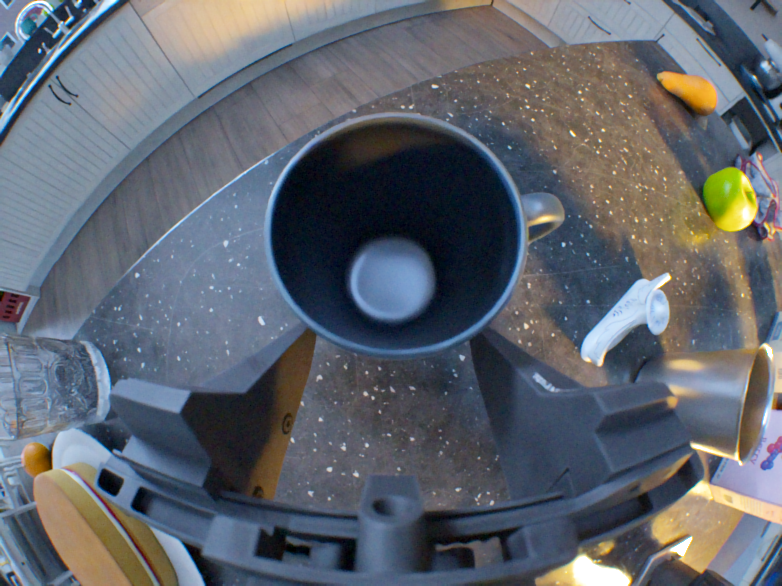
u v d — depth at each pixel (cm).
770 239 20.7
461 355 18.4
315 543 16.1
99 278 108.9
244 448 6.9
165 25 61.2
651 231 20.3
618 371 18.4
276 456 8.7
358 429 17.6
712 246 20.5
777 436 9.6
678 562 12.1
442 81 21.9
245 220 19.5
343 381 18.0
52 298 105.7
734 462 14.3
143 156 118.2
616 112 22.5
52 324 103.2
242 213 19.6
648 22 64.9
